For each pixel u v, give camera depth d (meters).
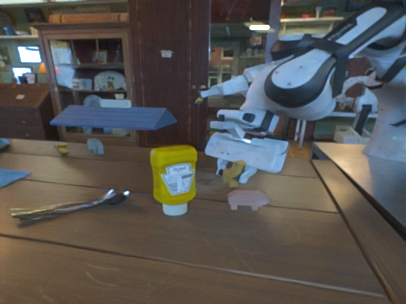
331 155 0.919
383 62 0.516
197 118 2.083
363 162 0.834
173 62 1.954
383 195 0.565
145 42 1.941
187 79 1.982
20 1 3.610
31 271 0.289
